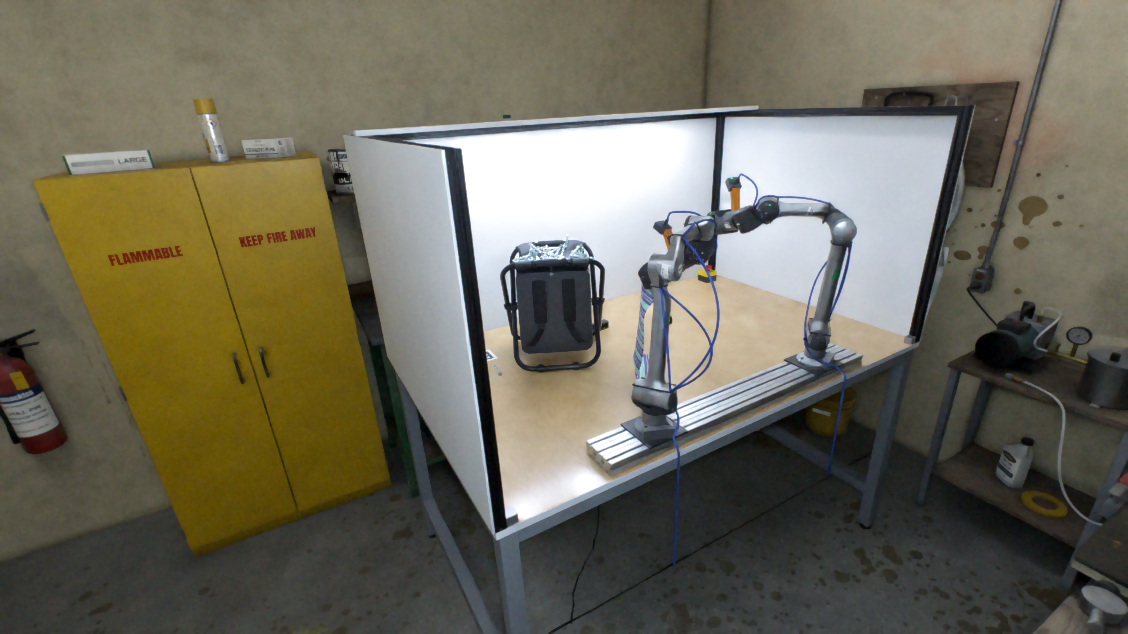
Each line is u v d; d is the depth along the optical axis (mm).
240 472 2268
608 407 1623
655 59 3189
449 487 2659
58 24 1908
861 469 2643
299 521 2484
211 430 2157
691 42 3280
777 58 2928
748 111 2337
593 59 2988
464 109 2718
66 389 2252
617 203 2367
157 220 1855
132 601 2109
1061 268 2051
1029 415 2257
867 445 2819
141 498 2529
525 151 2065
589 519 2411
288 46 2267
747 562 2148
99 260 1810
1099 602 1025
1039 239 2090
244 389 2172
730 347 1972
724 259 2714
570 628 1914
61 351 2204
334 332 2282
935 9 2222
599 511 2455
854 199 2038
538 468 1365
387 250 1489
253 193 1974
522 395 1714
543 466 1372
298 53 2292
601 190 2302
